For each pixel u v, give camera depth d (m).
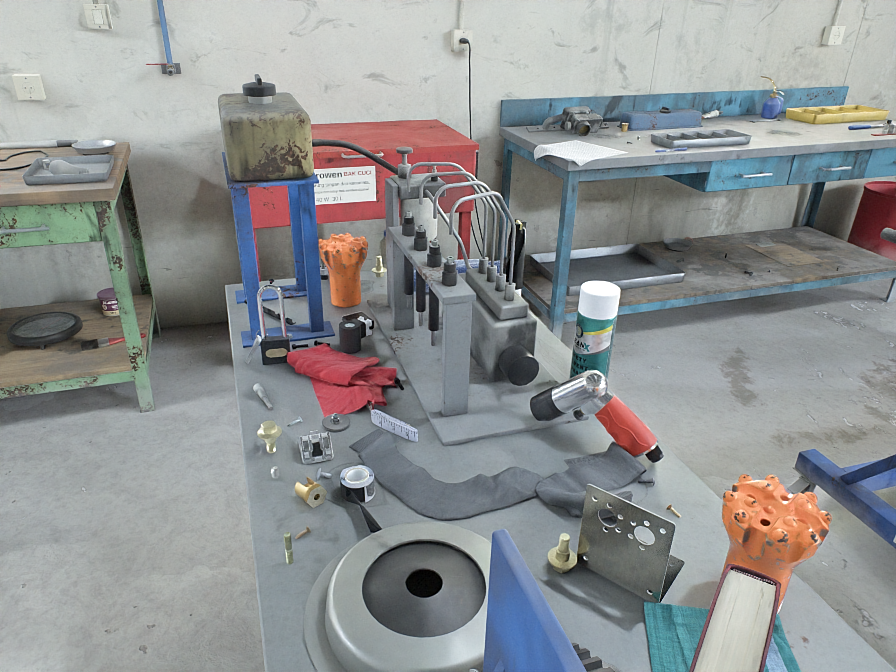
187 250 3.037
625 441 0.965
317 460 0.959
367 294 1.481
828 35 3.533
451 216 0.955
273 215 2.483
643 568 0.743
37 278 2.898
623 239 3.739
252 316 1.254
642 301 3.074
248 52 2.765
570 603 0.756
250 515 0.869
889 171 3.178
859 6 3.551
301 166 1.154
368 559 0.757
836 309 3.490
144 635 1.705
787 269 3.424
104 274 2.974
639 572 0.748
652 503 0.903
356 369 1.153
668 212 3.752
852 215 4.183
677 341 3.147
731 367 2.943
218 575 1.875
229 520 2.063
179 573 1.879
